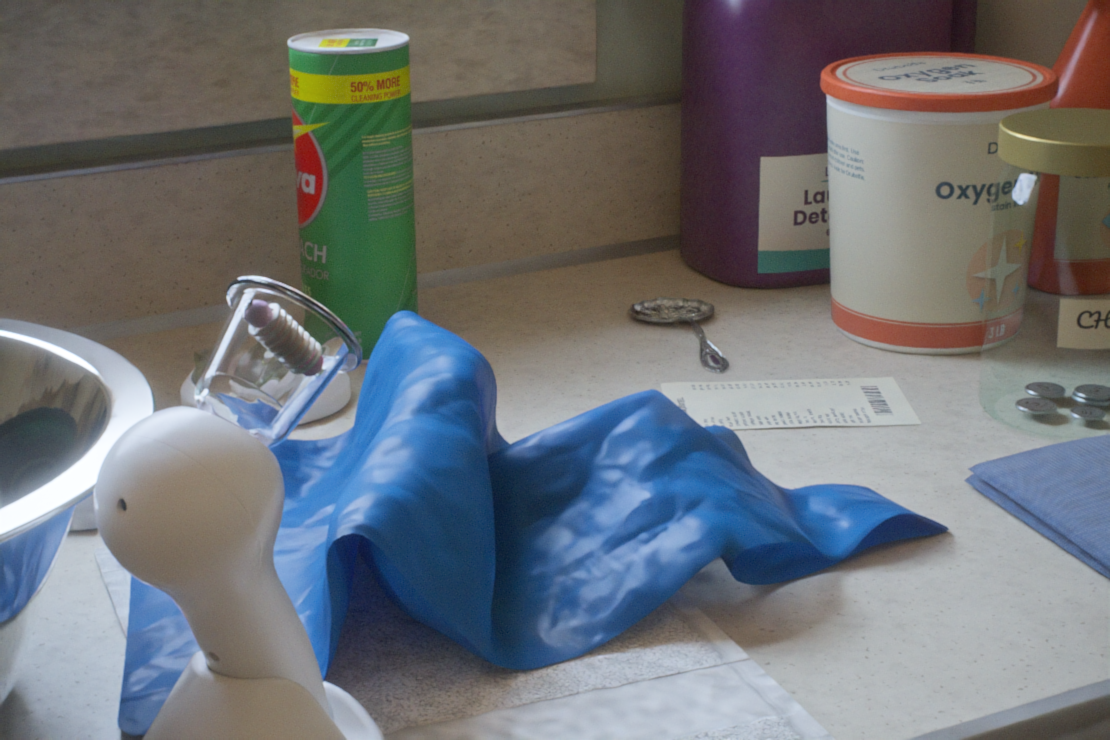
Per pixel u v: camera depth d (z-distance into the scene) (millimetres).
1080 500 882
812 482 940
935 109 1054
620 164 1295
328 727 648
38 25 1097
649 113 1294
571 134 1272
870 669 762
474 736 710
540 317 1187
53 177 1121
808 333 1153
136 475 592
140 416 713
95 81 1121
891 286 1103
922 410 1030
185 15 1134
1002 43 1308
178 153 1160
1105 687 745
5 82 1097
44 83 1107
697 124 1236
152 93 1138
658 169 1310
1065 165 944
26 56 1098
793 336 1148
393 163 1081
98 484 604
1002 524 891
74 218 1135
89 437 743
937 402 1041
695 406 1037
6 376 803
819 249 1232
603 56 1290
